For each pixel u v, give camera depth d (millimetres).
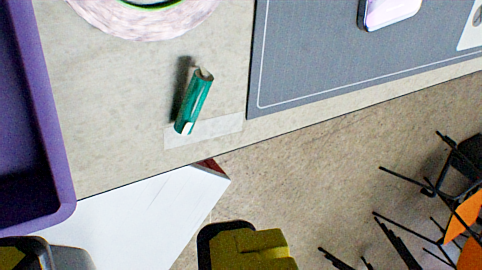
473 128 2935
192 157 318
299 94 343
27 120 228
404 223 3183
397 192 2795
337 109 389
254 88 311
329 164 2126
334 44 334
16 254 85
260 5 274
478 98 2711
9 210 226
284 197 2057
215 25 267
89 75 238
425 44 407
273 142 1780
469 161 2623
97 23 220
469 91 2580
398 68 404
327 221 2453
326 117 386
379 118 2158
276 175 1921
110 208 501
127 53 243
